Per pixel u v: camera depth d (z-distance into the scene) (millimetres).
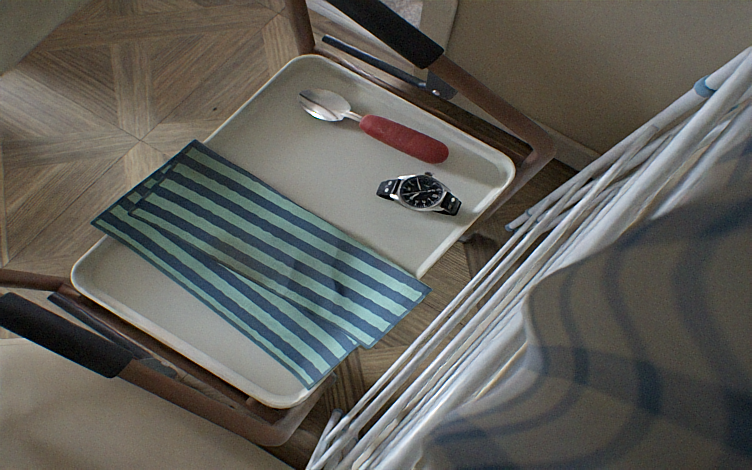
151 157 1479
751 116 453
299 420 741
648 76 1005
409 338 1401
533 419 201
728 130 454
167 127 1494
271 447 1354
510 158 774
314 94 768
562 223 657
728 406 117
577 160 1424
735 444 114
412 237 739
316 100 769
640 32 915
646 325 140
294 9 693
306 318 718
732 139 450
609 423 167
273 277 726
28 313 544
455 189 750
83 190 1462
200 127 1494
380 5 609
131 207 717
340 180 752
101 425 897
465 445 182
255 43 1537
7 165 1473
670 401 144
